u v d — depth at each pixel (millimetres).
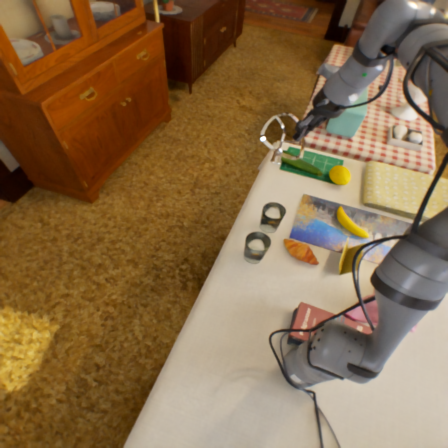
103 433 1236
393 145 1395
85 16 1508
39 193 1991
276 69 3331
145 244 1804
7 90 1349
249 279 920
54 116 1422
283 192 1159
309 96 3011
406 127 1435
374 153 1352
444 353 822
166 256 1768
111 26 1689
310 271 951
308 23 4251
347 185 1207
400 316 439
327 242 1022
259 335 817
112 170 2028
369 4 3003
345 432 696
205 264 1757
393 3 473
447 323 875
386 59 547
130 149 2158
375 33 503
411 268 412
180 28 2330
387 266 444
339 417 713
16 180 1869
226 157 2348
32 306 1534
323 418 708
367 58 538
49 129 1453
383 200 1118
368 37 521
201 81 3062
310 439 683
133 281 1652
